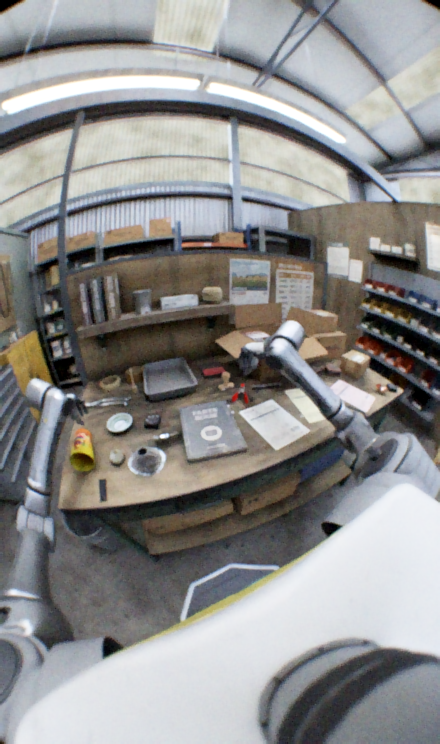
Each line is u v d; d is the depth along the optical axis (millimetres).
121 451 536
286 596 53
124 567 723
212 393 843
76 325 805
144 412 736
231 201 2468
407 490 90
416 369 1548
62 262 630
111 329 761
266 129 1631
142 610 476
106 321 762
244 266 981
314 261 1095
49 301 2038
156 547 762
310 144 1907
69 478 440
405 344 1495
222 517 952
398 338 1626
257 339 945
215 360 1116
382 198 2439
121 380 947
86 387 892
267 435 629
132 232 1912
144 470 503
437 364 1148
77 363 886
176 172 1942
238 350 857
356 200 2997
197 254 873
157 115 988
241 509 922
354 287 2172
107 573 649
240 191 2352
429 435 1403
